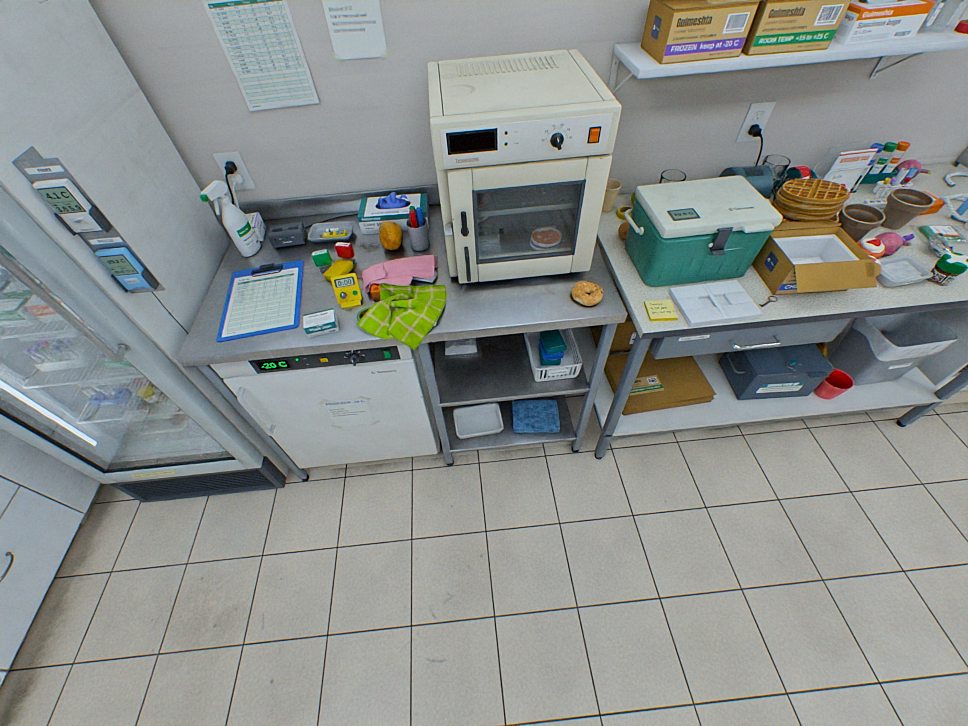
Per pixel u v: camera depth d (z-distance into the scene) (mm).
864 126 1513
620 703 1347
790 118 1468
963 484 1720
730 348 1292
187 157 1392
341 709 1374
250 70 1222
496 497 1787
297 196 1528
